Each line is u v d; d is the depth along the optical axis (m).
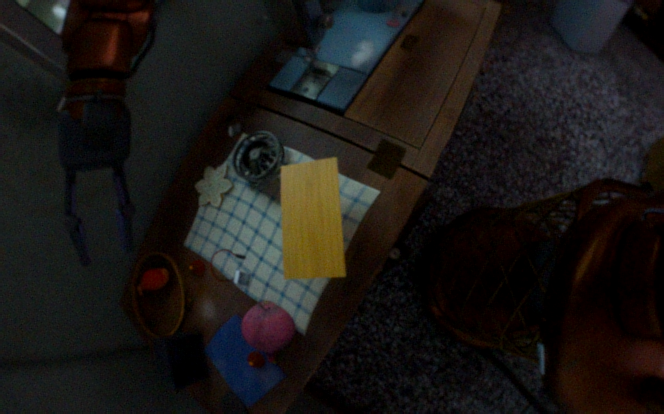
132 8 0.115
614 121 0.881
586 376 0.161
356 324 1.042
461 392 0.864
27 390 0.174
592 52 0.959
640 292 0.124
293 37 0.324
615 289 0.170
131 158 0.404
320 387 1.008
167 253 0.433
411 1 0.433
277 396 0.332
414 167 0.361
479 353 0.890
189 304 0.390
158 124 0.425
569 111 0.983
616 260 0.177
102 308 0.450
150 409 0.436
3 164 0.156
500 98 1.099
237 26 0.447
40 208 0.249
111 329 0.493
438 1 0.427
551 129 0.999
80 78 0.118
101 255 0.414
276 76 0.452
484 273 0.789
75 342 0.378
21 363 0.207
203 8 0.353
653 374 0.105
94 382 0.371
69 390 0.285
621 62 0.892
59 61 0.217
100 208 0.378
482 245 0.811
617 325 0.157
